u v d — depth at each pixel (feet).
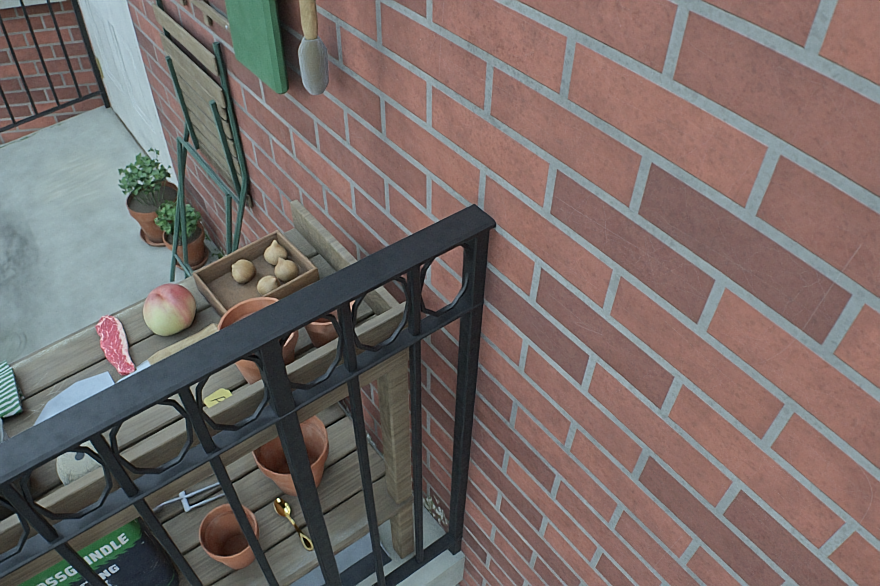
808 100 1.553
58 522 2.505
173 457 2.850
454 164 2.987
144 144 9.084
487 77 2.528
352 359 2.968
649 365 2.508
